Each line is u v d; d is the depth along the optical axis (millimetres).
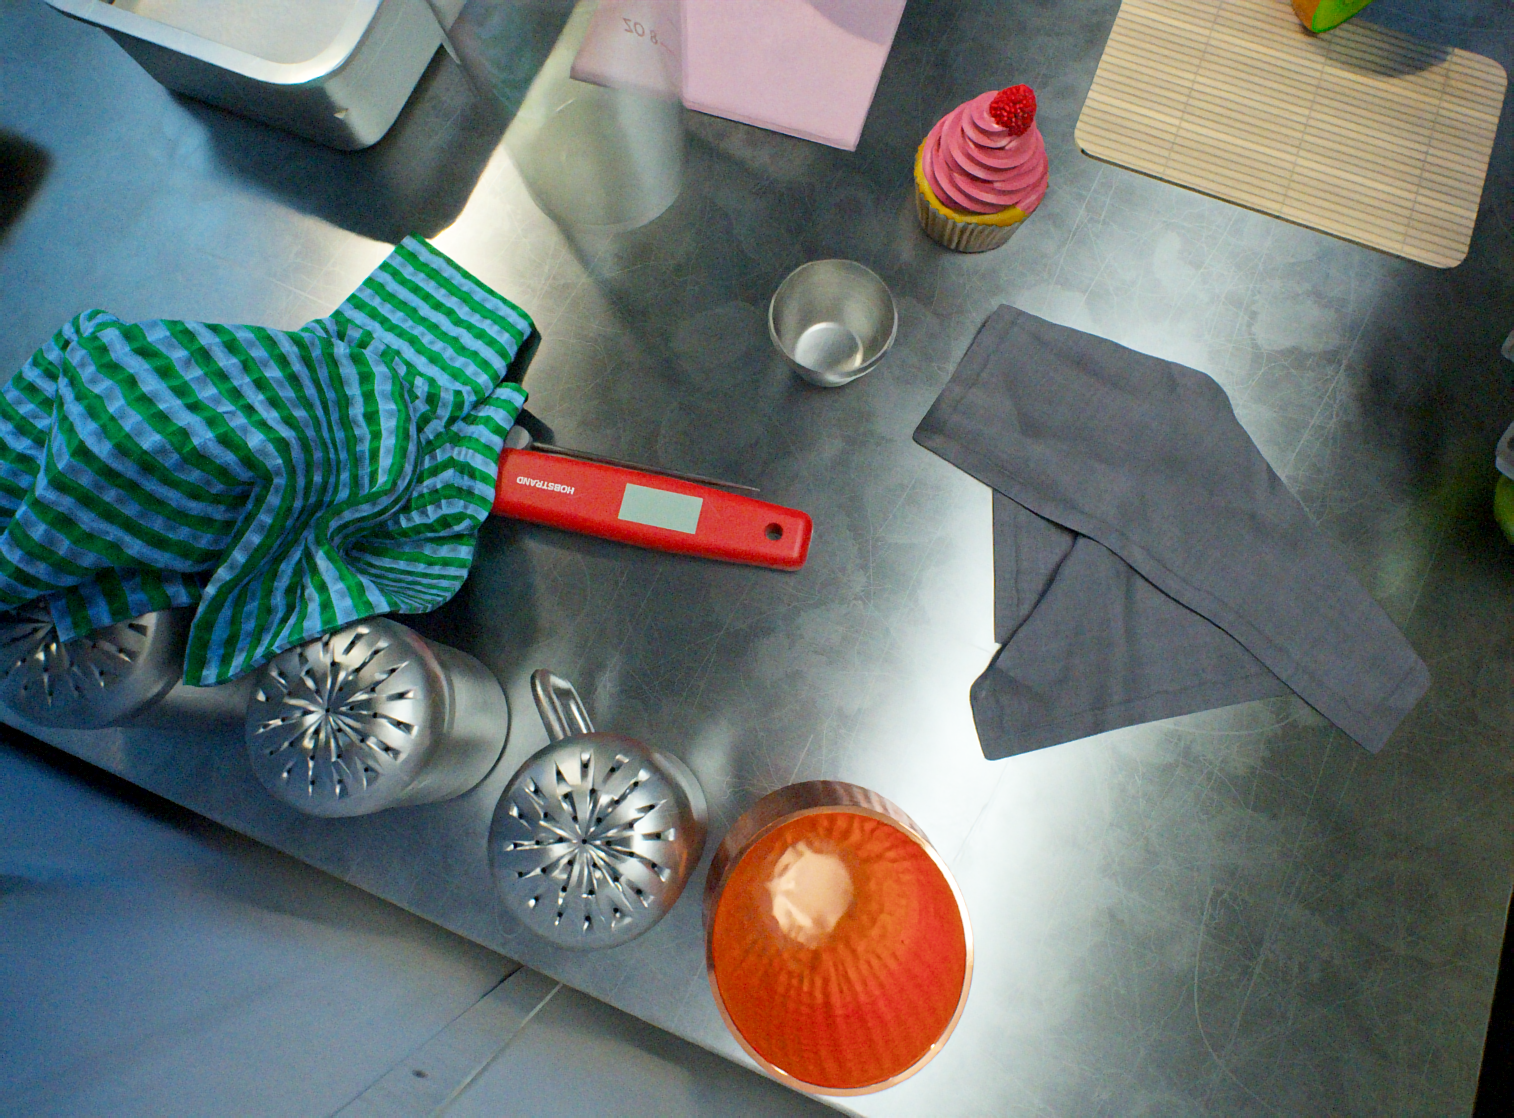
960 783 368
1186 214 435
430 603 345
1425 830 362
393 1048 286
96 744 376
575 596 390
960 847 362
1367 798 365
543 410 413
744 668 381
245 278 432
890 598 388
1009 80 456
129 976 262
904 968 326
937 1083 340
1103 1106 338
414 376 377
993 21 466
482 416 393
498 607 389
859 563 392
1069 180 441
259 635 310
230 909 340
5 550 276
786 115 449
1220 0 464
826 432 408
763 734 374
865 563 392
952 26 465
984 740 370
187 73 428
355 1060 269
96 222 441
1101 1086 340
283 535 303
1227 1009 346
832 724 375
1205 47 457
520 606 389
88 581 296
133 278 433
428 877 361
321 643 295
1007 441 403
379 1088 255
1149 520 388
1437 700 375
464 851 364
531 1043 335
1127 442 395
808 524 381
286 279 432
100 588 295
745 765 371
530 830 278
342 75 401
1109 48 457
